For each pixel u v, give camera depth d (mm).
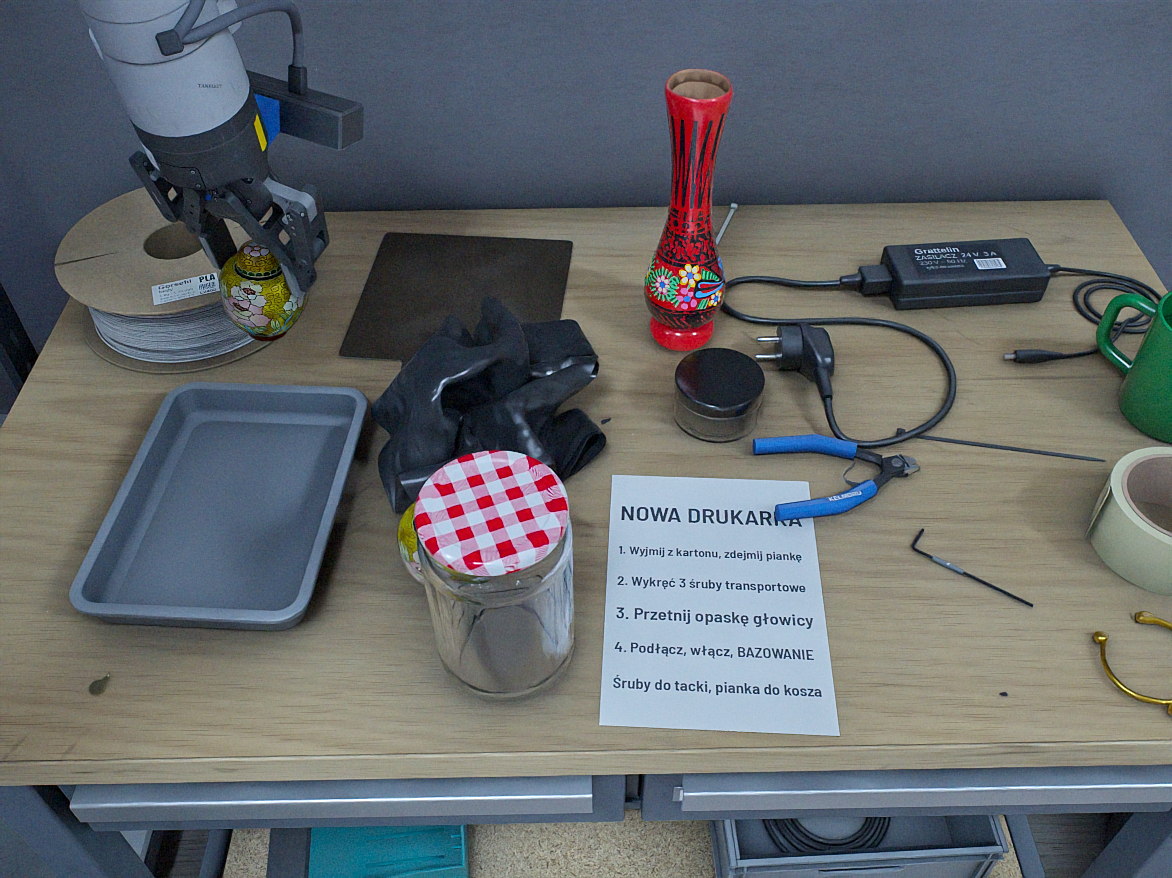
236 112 631
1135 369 810
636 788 802
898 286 913
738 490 783
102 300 843
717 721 650
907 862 1019
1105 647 678
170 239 927
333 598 718
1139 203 1066
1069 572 728
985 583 719
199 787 716
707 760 645
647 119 990
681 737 643
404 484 721
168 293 848
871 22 927
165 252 930
